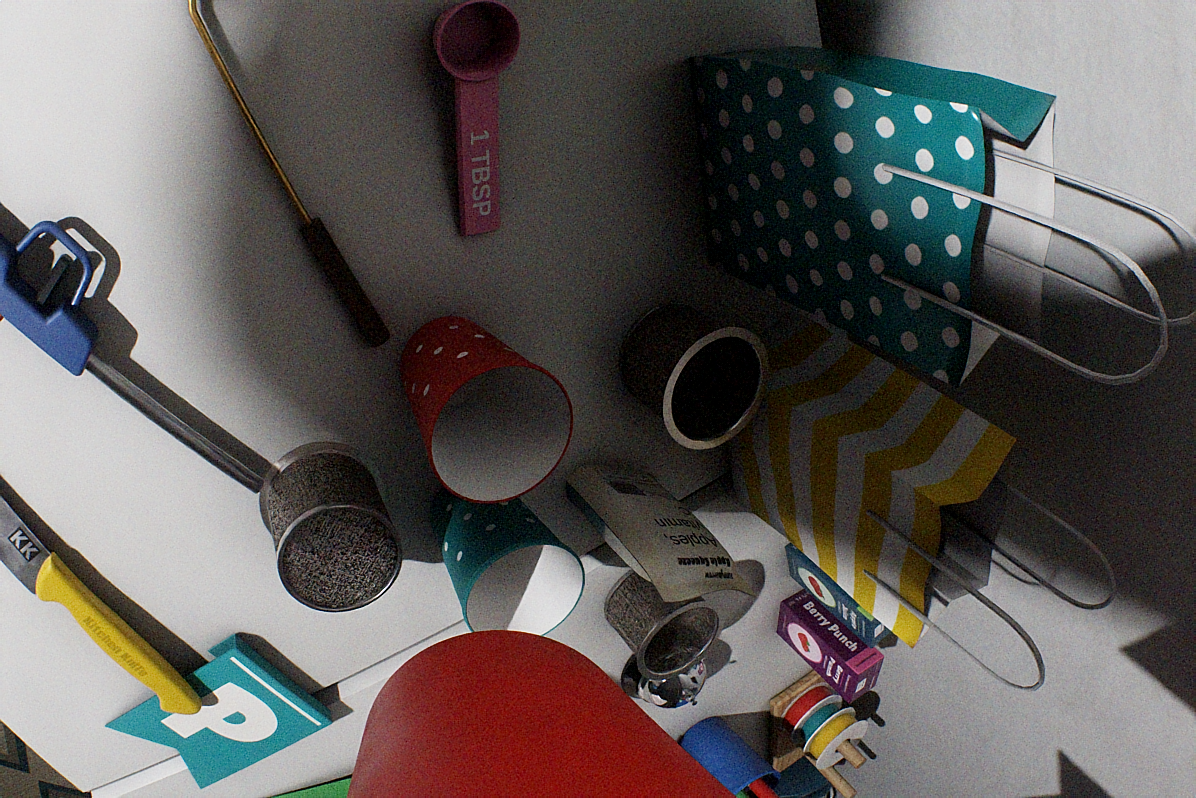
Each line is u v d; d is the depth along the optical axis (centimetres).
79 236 26.3
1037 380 42.4
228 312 32.3
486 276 38.9
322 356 36.0
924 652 68.8
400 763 7.1
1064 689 49.1
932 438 40.2
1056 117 32.1
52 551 30.9
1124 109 27.5
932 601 43.1
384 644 46.0
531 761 6.2
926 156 27.9
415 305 37.5
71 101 23.3
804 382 46.2
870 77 33.9
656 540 41.5
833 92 30.4
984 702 61.3
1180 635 35.3
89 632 31.9
